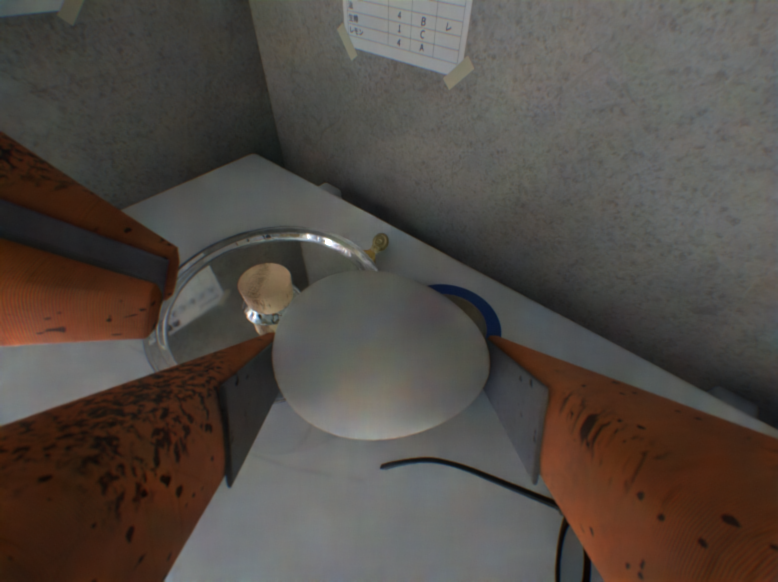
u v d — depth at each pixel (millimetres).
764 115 274
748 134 285
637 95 315
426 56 414
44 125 433
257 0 529
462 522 273
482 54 376
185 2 482
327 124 589
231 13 531
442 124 454
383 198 608
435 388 77
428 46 406
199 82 543
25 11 378
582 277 454
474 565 256
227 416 64
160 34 477
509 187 446
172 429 50
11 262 54
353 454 303
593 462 52
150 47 476
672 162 327
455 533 268
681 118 305
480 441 314
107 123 480
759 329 361
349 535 265
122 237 68
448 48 393
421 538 266
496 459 305
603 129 346
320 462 298
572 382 66
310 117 606
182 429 52
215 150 614
